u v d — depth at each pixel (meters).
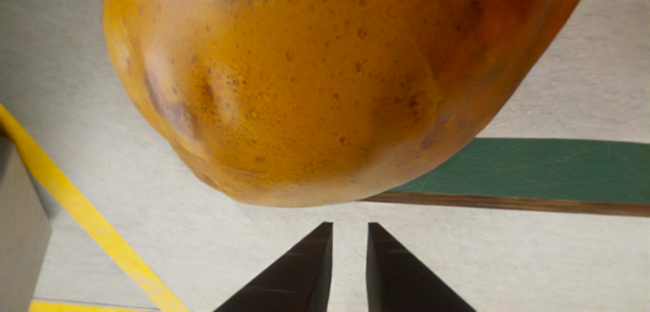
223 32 0.289
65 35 2.064
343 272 2.585
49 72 2.168
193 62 0.298
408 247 2.443
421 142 0.299
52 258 2.807
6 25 2.073
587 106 0.413
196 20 0.293
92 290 2.911
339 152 0.295
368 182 0.306
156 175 2.398
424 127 0.292
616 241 2.274
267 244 2.547
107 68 2.122
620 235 2.253
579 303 2.501
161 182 2.417
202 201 2.448
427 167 0.314
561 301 2.508
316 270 0.224
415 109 0.287
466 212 2.290
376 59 0.278
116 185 2.462
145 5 0.304
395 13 0.274
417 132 0.292
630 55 0.385
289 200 0.319
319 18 0.279
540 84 0.409
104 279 2.846
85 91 2.196
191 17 0.293
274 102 0.290
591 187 0.457
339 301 2.704
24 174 2.435
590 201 0.466
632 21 0.372
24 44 2.110
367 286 0.242
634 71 0.391
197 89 0.301
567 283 2.441
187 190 2.423
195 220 2.520
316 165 0.299
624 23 0.373
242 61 0.289
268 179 0.310
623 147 0.432
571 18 0.378
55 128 2.323
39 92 2.229
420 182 0.477
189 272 2.728
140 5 0.306
